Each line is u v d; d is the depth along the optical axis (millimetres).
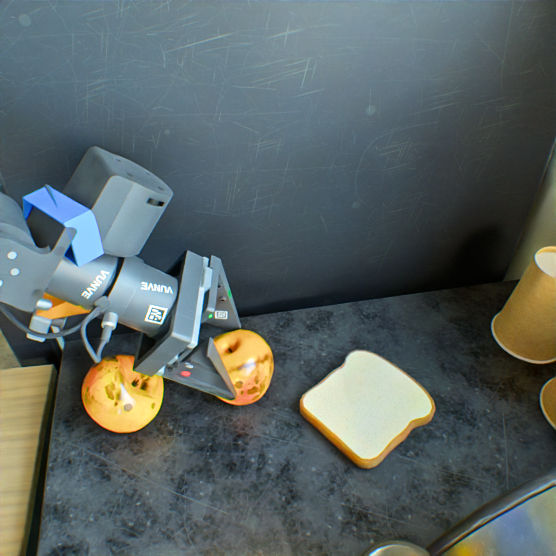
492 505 323
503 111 534
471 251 673
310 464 469
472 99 518
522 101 530
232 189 536
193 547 411
